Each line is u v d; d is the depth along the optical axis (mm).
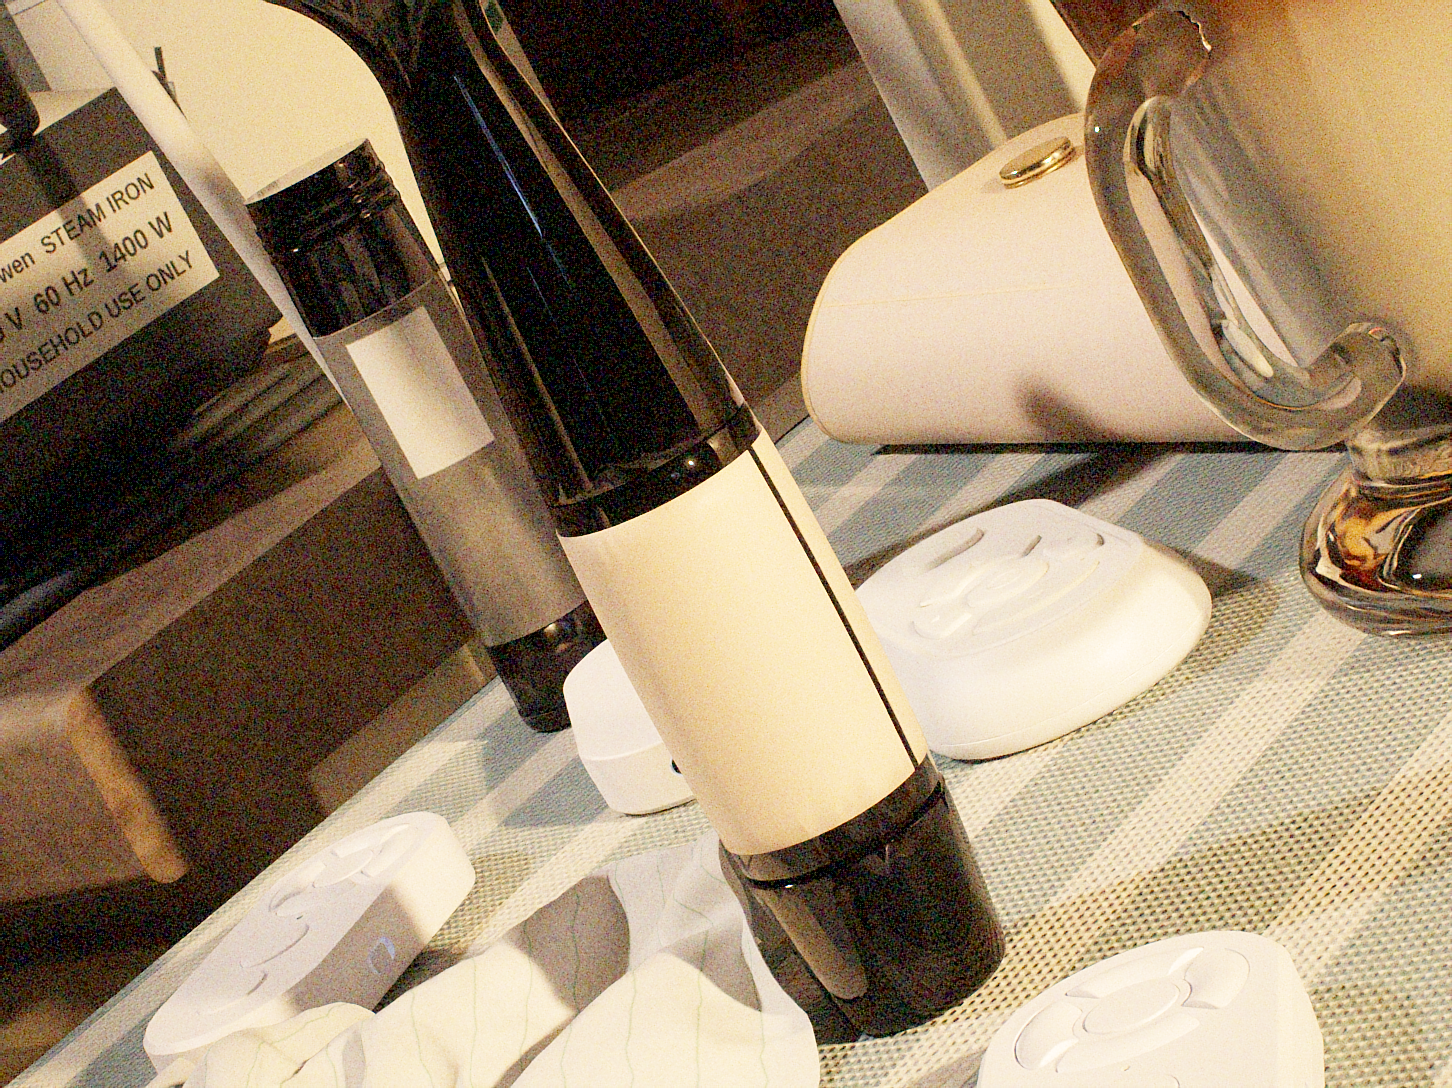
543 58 1071
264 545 702
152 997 522
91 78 887
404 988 473
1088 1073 323
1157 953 342
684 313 369
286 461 774
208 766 678
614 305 362
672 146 919
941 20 740
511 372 365
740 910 403
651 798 486
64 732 658
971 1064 367
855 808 372
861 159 831
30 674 698
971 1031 374
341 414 794
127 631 690
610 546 367
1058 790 425
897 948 377
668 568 366
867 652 375
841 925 376
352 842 503
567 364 362
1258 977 328
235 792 681
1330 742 398
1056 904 394
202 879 736
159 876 666
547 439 366
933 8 739
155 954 733
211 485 778
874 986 379
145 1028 510
